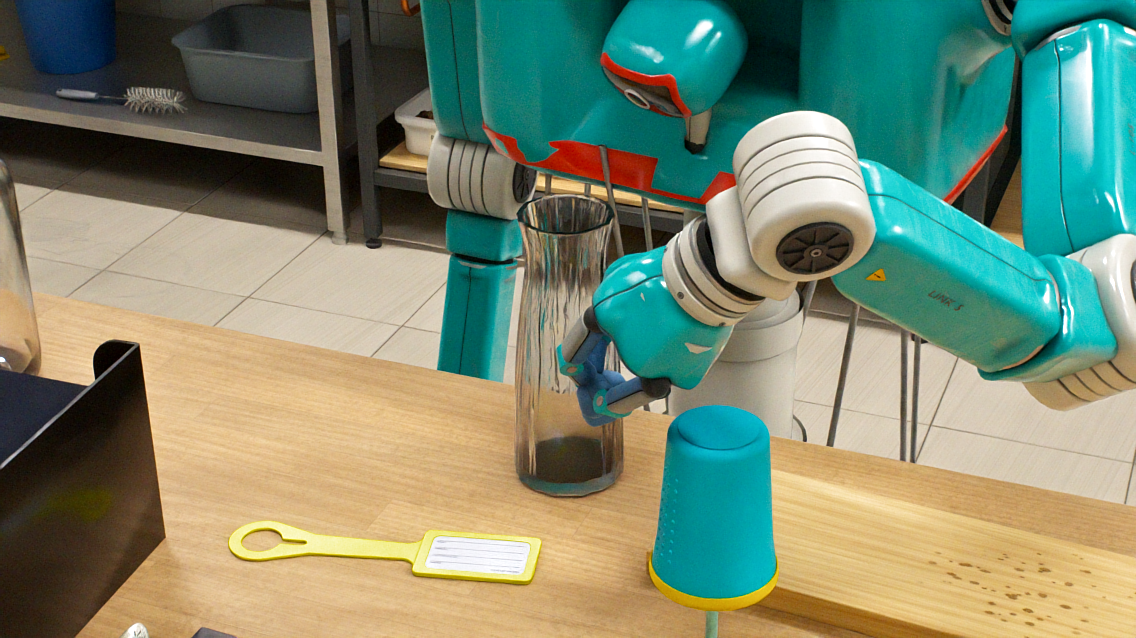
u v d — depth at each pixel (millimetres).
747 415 1062
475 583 1187
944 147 1365
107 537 1161
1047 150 1194
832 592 1143
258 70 3714
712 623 1113
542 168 1535
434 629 1144
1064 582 1151
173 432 1360
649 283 993
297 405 1393
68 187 3922
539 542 1222
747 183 941
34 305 1547
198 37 3858
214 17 3914
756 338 1577
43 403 1145
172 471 1311
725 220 974
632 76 1391
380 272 3539
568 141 1514
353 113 3750
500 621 1151
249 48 4005
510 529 1242
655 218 3361
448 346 1819
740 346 1579
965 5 1299
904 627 1119
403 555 1212
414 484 1293
